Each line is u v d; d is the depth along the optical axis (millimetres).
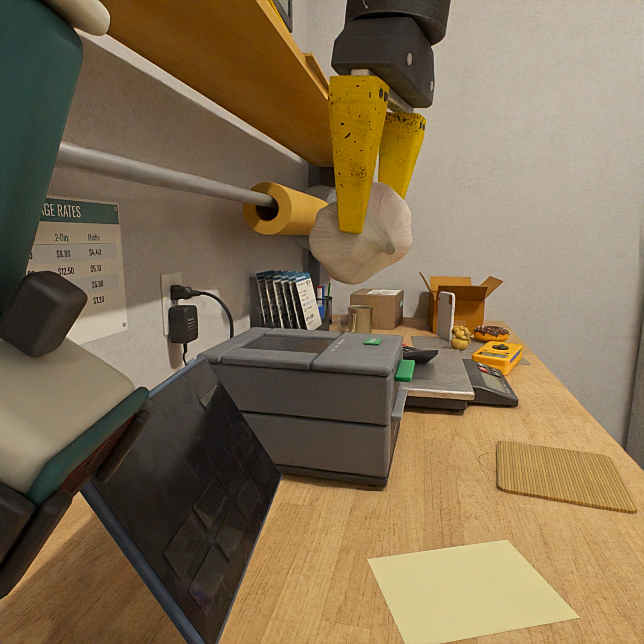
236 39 624
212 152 1033
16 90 134
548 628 386
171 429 414
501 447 707
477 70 1670
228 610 359
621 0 1545
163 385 441
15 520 125
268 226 1005
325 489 595
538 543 493
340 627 386
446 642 372
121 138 726
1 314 163
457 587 430
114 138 710
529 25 1612
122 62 720
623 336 1727
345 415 584
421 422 812
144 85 778
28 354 155
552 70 1622
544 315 1771
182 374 481
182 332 870
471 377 937
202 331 1023
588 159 1648
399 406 646
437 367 982
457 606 408
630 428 1750
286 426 606
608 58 1582
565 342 1773
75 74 153
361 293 1656
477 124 1702
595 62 1591
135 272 776
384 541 495
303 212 1082
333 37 1750
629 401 1763
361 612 401
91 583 433
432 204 1784
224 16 559
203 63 712
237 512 438
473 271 1796
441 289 1485
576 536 505
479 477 627
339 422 591
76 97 630
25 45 131
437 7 252
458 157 1735
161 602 312
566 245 1712
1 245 148
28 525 134
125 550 308
